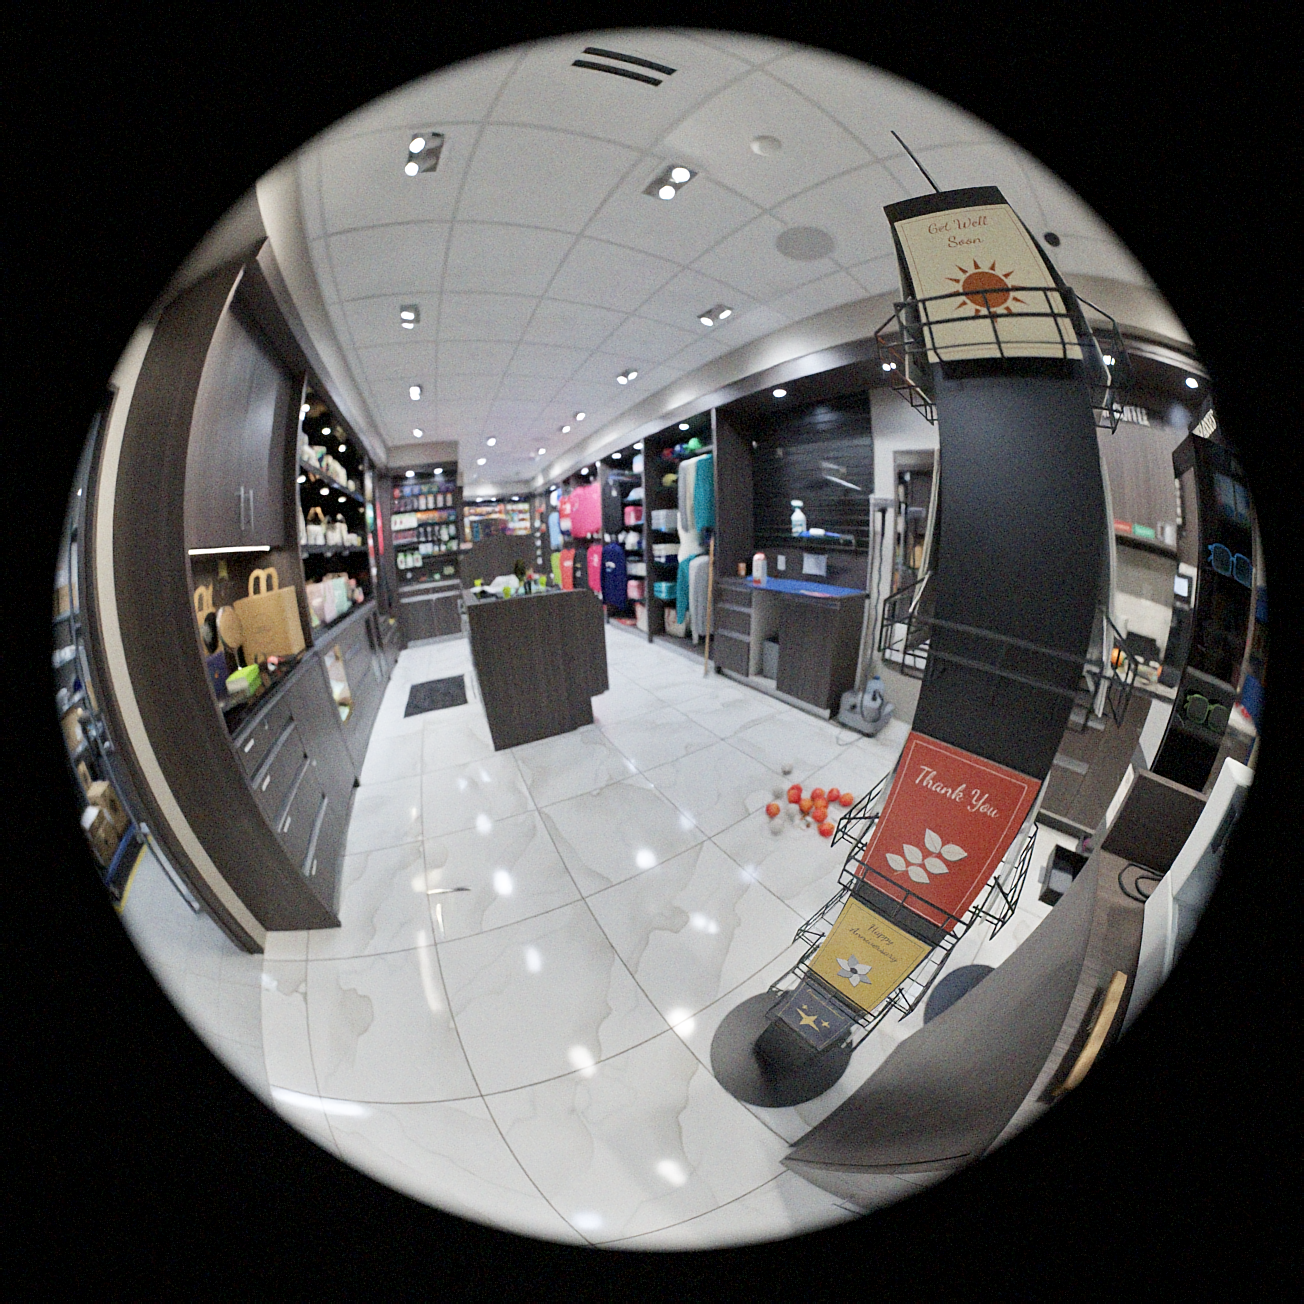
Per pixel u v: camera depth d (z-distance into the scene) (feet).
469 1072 1.405
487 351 6.690
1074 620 0.469
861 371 5.628
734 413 9.335
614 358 8.146
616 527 15.233
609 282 4.736
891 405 6.176
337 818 3.882
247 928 1.437
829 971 1.117
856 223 2.468
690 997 2.554
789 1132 0.899
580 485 18.224
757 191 2.282
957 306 0.441
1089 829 2.467
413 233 2.180
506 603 6.618
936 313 0.496
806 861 4.251
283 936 1.898
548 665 7.365
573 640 7.554
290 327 1.952
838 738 7.236
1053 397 0.371
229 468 1.974
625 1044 2.026
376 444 9.545
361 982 1.935
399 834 4.468
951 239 0.340
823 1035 1.125
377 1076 0.890
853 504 7.694
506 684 6.947
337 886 3.123
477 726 8.119
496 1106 1.110
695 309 5.805
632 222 3.109
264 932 1.726
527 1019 2.179
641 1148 0.884
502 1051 1.751
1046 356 0.311
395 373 6.341
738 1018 2.224
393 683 10.594
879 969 0.918
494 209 2.302
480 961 2.760
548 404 11.163
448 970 2.534
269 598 3.557
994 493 0.593
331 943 2.233
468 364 7.113
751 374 7.462
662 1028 2.210
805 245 3.312
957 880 0.693
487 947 2.965
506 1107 1.129
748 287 4.848
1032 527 0.528
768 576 9.878
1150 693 1.773
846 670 7.944
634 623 15.894
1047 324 0.265
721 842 4.787
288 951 1.743
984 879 0.620
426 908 3.296
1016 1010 0.455
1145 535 1.995
